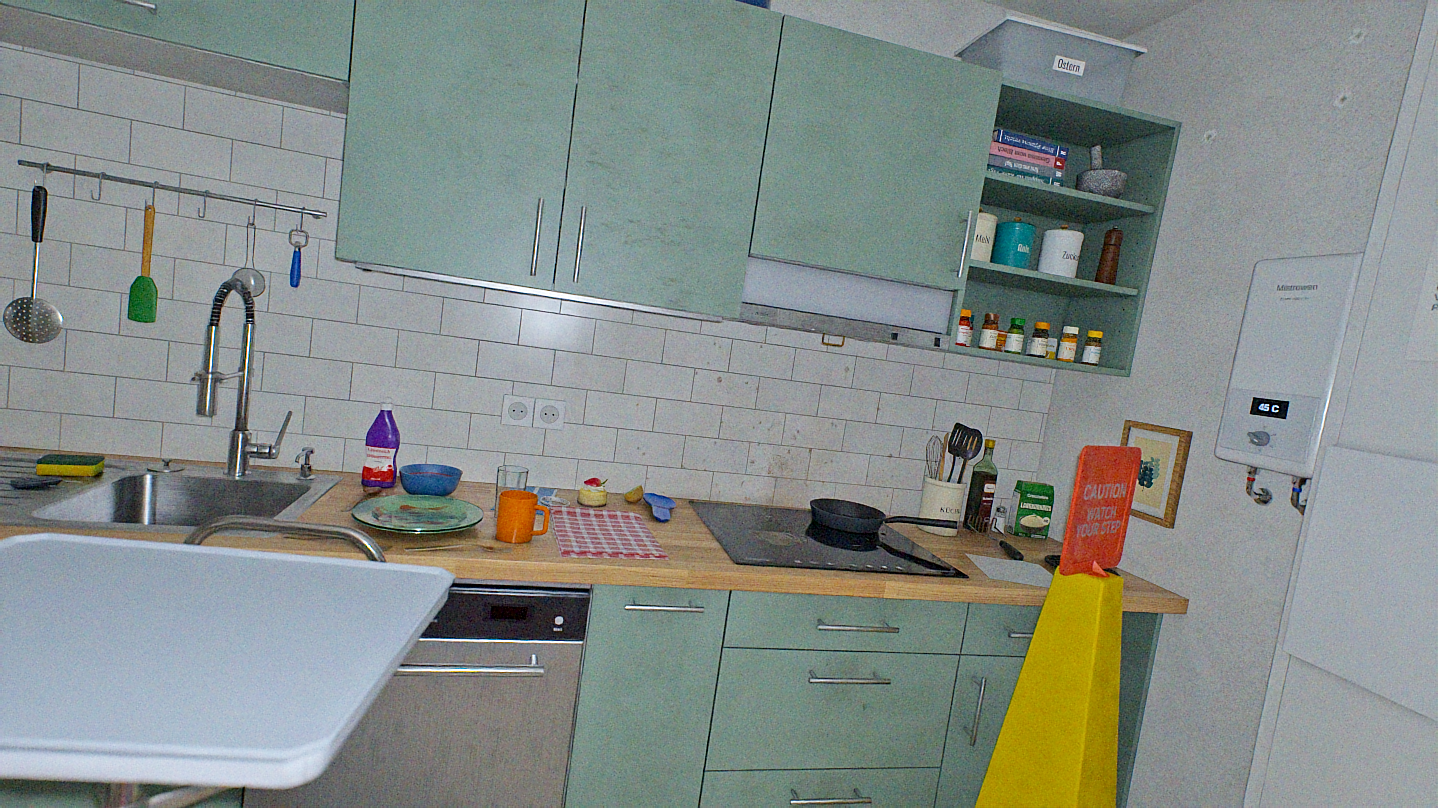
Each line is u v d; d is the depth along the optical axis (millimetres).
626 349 2010
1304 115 1692
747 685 1594
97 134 1660
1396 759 1255
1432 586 1222
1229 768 1684
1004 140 1930
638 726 1542
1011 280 2095
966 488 2334
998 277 2069
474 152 1547
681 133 1648
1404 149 1348
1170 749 1829
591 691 1507
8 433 1690
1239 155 1834
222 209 1735
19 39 1557
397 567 1080
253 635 830
